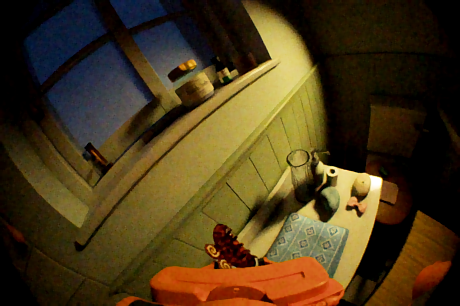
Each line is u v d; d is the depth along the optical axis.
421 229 0.137
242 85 0.320
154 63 0.323
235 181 0.364
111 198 0.181
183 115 0.296
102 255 0.172
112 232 0.193
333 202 0.346
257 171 0.416
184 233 0.290
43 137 0.126
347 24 0.419
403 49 0.249
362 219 0.280
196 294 0.078
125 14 0.210
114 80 0.243
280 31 0.410
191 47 0.378
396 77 0.389
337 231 0.301
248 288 0.085
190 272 0.129
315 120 0.677
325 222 0.350
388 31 0.257
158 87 0.308
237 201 0.384
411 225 0.185
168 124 0.319
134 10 0.221
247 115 0.370
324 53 0.677
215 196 0.331
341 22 0.435
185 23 0.337
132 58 0.245
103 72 0.218
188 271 0.131
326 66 0.728
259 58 0.425
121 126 0.269
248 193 0.408
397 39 0.243
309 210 0.412
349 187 0.379
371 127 0.624
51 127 0.145
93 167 0.234
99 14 0.144
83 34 0.141
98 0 0.112
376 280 0.345
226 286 0.087
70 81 0.164
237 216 0.397
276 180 0.497
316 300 0.062
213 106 0.283
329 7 0.407
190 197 0.303
